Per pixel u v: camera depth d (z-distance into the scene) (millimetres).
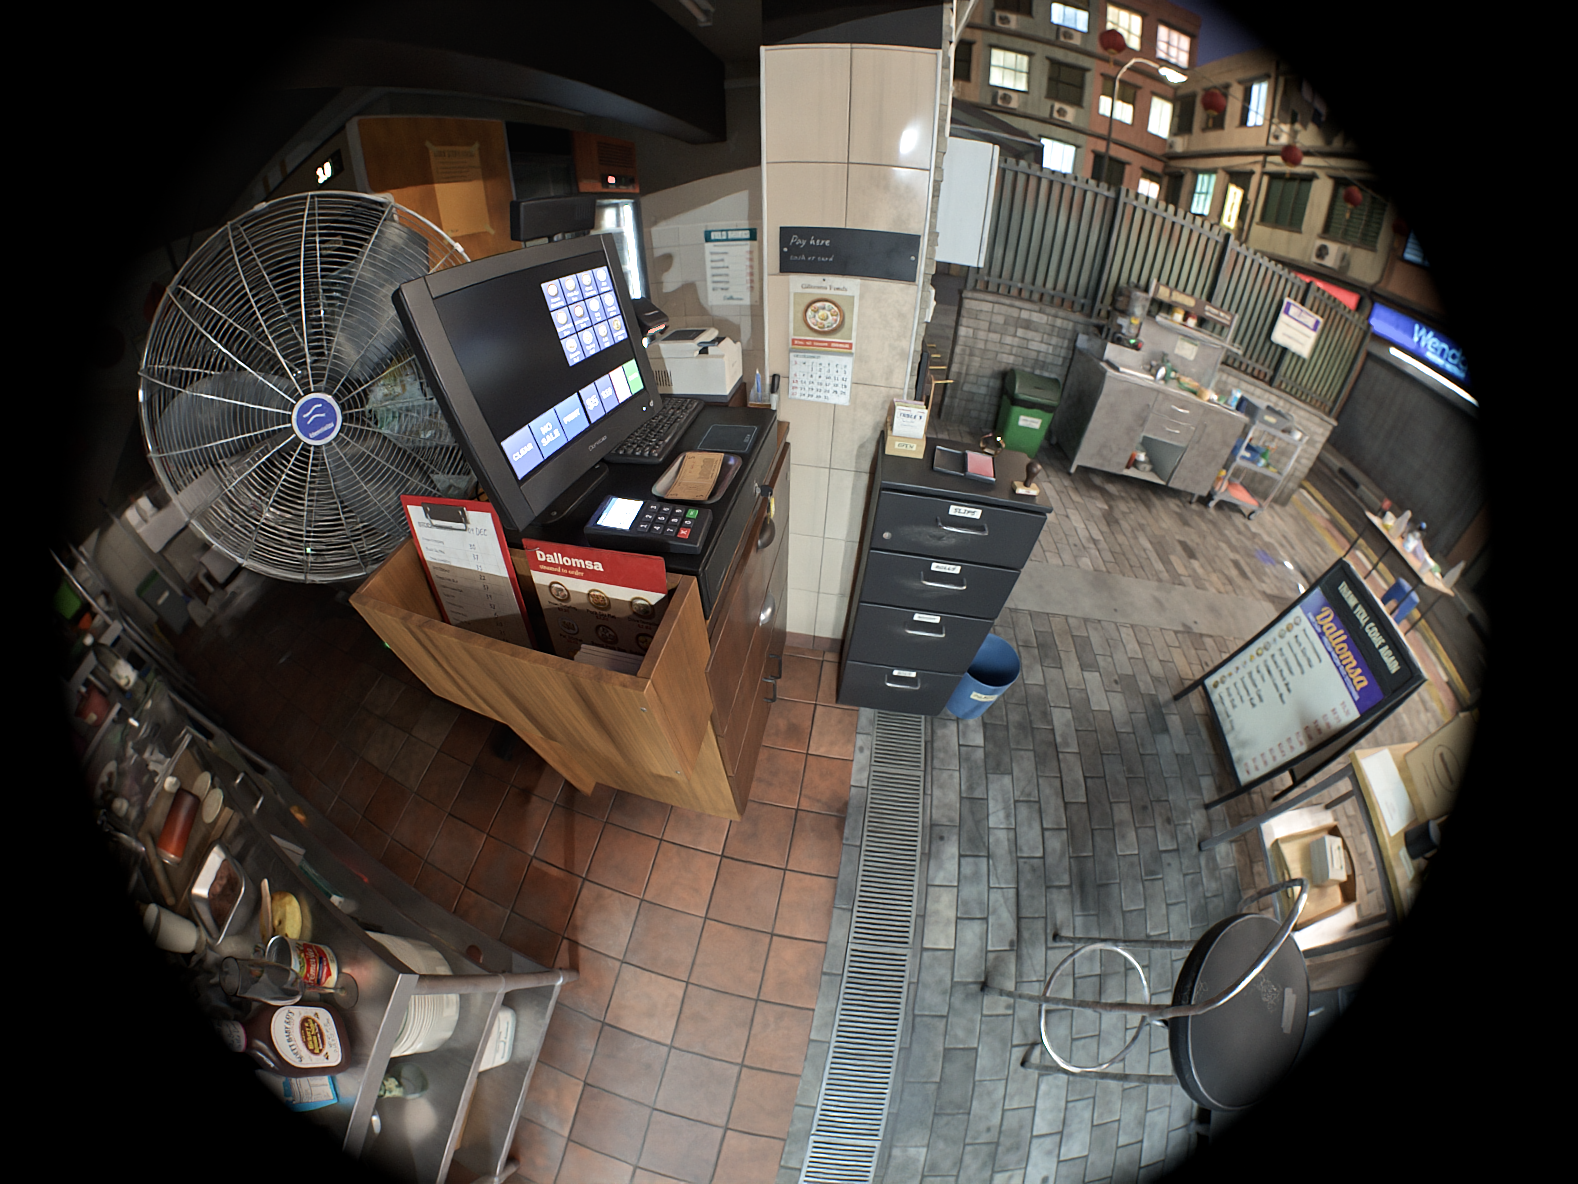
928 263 761
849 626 1474
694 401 894
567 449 572
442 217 823
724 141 1865
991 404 3183
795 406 1070
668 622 479
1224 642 1662
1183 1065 219
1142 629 1777
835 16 426
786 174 686
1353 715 619
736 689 845
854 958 954
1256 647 1109
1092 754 1355
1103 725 1436
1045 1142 435
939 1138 521
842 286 835
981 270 2571
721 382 888
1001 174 2058
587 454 611
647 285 2191
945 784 1341
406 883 905
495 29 437
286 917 311
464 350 394
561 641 622
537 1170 400
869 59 483
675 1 837
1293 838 663
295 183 511
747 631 880
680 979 911
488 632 662
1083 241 2179
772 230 777
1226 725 1148
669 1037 778
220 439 401
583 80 774
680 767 562
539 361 500
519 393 481
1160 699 1484
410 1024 369
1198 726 1358
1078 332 2575
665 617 484
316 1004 227
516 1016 685
